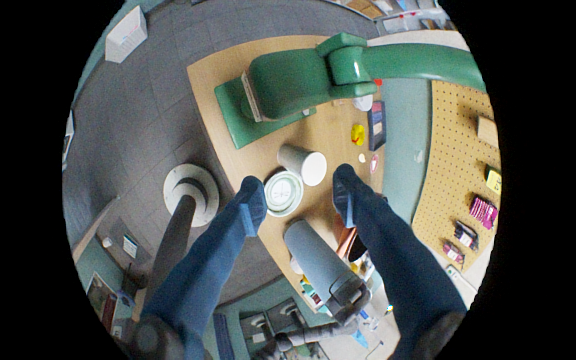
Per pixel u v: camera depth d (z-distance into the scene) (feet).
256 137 0.756
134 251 2.456
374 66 0.179
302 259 0.818
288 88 0.264
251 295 5.351
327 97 0.317
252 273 5.165
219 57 0.554
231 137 0.704
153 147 2.408
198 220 3.406
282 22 2.660
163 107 2.256
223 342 2.949
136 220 2.495
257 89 0.260
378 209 0.180
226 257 0.195
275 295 5.110
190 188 2.812
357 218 0.239
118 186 1.947
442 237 0.742
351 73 0.215
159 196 2.805
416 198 1.200
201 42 2.090
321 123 0.967
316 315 3.815
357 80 0.220
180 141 2.755
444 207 0.718
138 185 2.376
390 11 2.069
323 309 2.524
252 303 4.972
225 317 4.232
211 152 3.219
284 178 0.940
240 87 0.628
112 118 1.354
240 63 0.618
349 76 0.221
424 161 0.958
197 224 3.422
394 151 1.379
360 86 0.216
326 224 1.365
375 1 1.835
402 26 2.851
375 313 2.806
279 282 5.634
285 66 0.244
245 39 2.541
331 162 1.125
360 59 0.191
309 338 1.150
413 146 1.060
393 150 1.390
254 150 0.827
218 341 2.876
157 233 2.975
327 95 0.312
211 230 0.213
